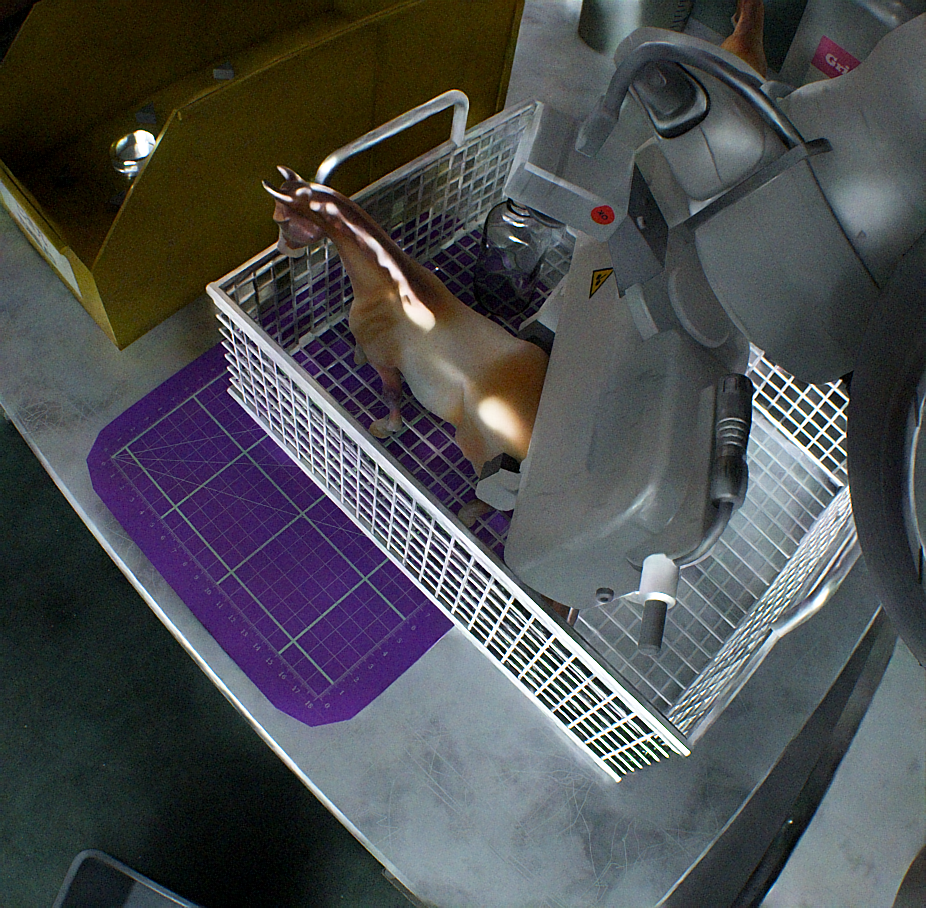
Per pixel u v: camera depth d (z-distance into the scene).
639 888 0.375
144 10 0.516
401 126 0.401
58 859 1.068
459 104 0.425
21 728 1.155
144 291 0.465
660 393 0.250
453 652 0.425
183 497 0.445
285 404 0.419
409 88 0.508
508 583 0.339
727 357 0.287
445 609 0.429
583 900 0.371
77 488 0.444
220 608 0.420
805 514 0.481
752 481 0.487
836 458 0.502
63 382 0.473
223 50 0.613
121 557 0.429
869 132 0.182
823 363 0.231
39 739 1.152
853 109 0.186
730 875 0.925
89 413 0.466
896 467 0.117
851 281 0.202
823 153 0.193
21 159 0.536
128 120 0.578
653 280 0.275
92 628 1.244
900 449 0.116
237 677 0.408
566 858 0.381
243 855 1.115
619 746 0.370
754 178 0.204
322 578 0.433
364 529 0.445
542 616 0.334
